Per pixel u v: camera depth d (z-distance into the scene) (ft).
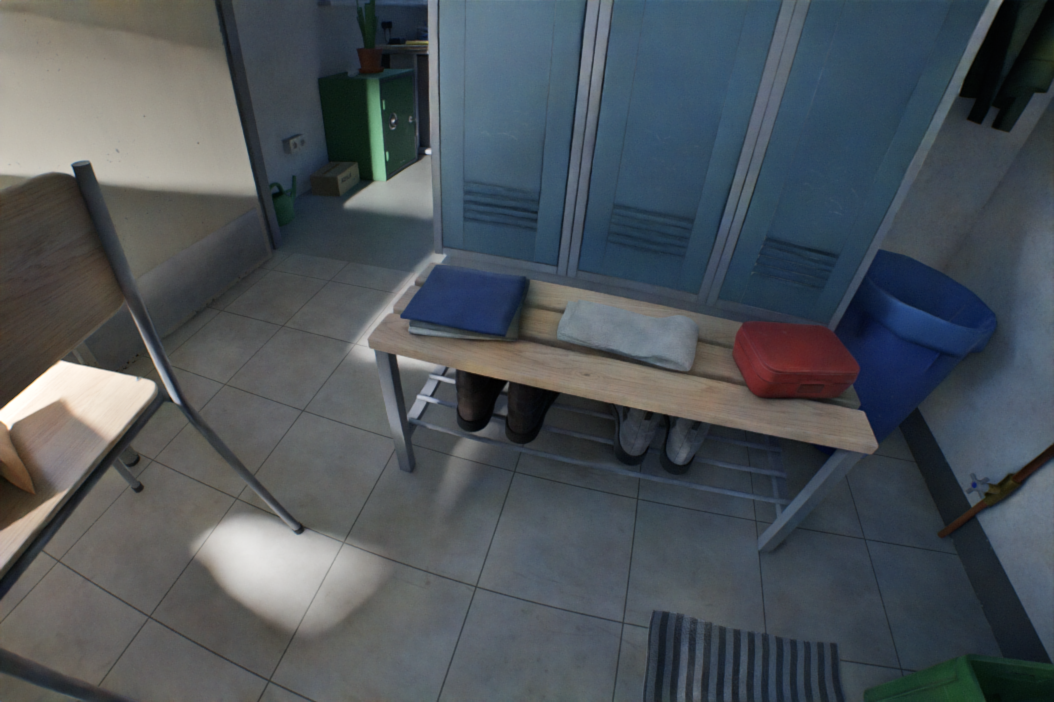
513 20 2.182
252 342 4.440
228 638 2.279
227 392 3.863
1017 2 2.262
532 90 2.406
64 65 2.729
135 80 3.306
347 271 5.620
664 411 2.289
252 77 5.794
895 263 3.409
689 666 2.338
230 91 4.343
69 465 1.538
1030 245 2.724
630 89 2.269
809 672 2.272
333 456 3.443
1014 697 1.813
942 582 2.698
